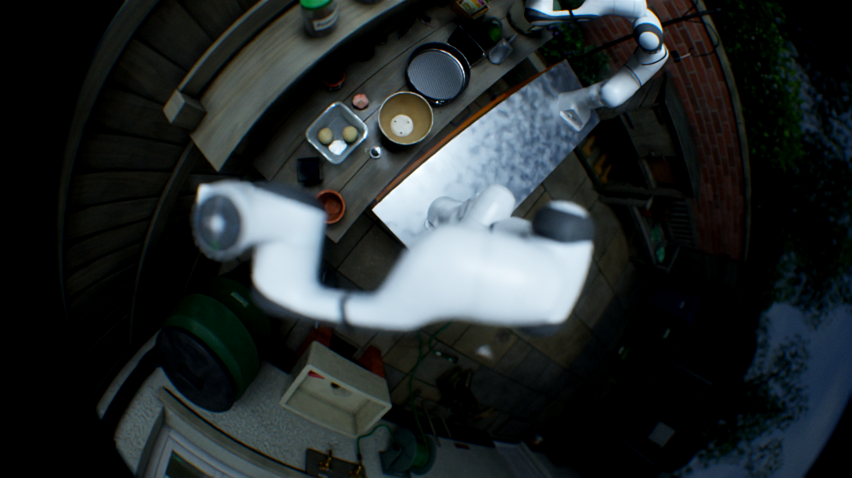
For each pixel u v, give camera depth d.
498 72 0.954
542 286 0.252
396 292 0.253
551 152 1.145
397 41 0.772
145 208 0.313
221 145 0.380
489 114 0.989
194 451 0.324
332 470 0.806
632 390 3.093
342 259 1.621
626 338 3.425
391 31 0.753
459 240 0.256
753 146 1.140
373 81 0.774
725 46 0.896
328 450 0.895
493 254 0.252
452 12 0.822
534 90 1.055
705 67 0.970
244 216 0.190
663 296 3.284
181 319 0.480
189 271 0.825
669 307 3.074
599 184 2.333
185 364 0.429
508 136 1.041
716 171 1.493
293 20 0.382
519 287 0.247
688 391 2.353
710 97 1.105
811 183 0.760
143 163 0.242
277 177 0.701
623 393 3.149
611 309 3.010
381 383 1.411
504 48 0.939
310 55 0.430
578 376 3.030
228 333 0.640
